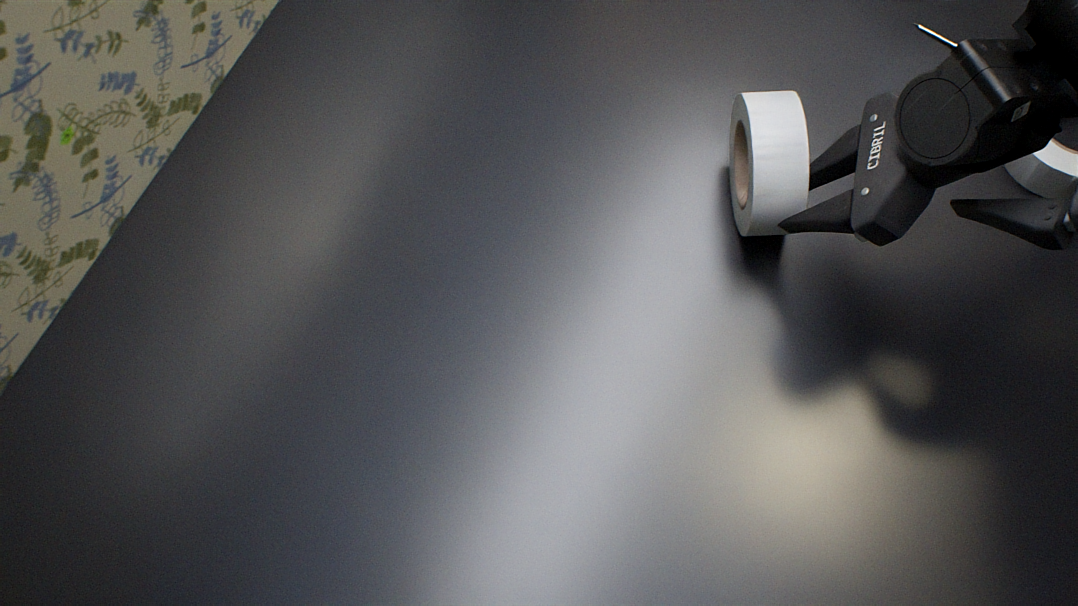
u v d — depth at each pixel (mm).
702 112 995
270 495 864
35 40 784
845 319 910
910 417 874
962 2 1036
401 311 924
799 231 873
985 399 879
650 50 1024
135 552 849
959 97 664
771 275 928
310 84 1020
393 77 1021
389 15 1050
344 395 896
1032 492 847
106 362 913
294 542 848
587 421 881
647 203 959
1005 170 962
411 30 1042
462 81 1016
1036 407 875
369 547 845
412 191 971
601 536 843
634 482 860
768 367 895
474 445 875
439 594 829
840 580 825
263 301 932
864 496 850
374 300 929
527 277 934
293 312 927
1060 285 917
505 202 964
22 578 843
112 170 925
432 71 1022
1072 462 856
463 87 1014
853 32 1026
